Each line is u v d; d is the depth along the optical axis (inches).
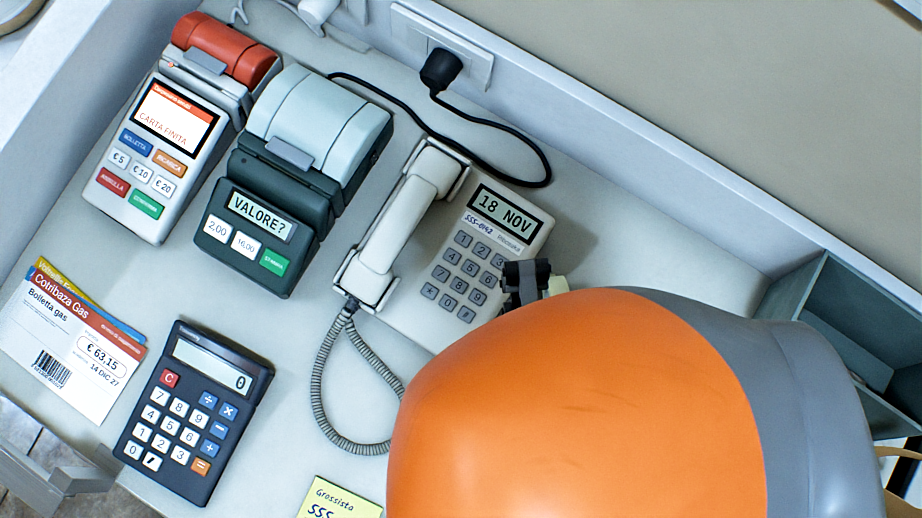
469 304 35.43
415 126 38.41
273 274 34.98
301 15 35.51
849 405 10.04
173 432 34.10
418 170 34.40
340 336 36.12
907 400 33.80
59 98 32.76
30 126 31.82
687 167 33.11
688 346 9.79
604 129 34.20
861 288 32.40
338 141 33.81
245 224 34.81
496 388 9.02
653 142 32.93
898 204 28.00
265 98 34.07
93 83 34.61
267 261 34.80
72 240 36.41
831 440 9.81
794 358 10.47
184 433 34.11
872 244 31.42
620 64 30.76
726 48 26.30
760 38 24.84
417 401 9.54
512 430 8.63
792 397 10.03
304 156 33.86
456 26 33.60
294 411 35.30
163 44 38.39
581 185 38.19
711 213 35.43
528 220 35.28
